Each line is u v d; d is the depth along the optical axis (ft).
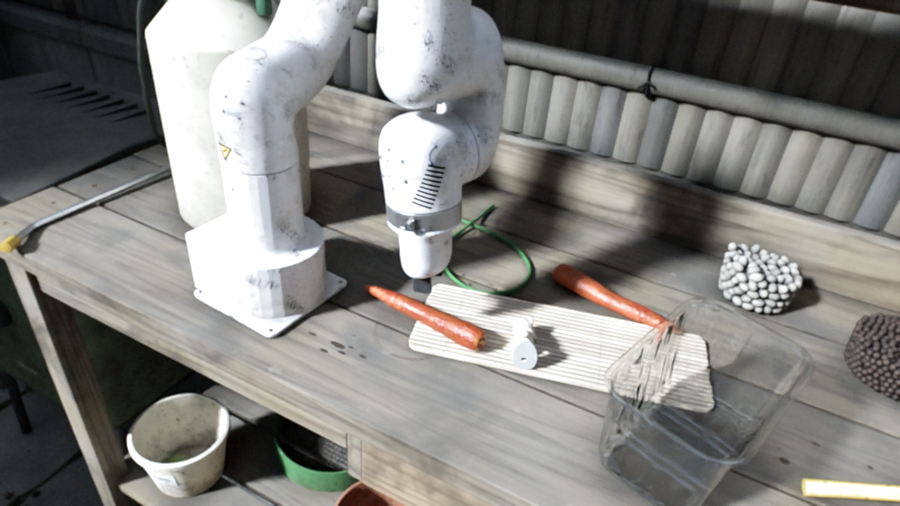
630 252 2.934
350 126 3.614
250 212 2.129
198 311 2.352
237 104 1.904
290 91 2.006
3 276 3.684
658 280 2.760
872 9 2.210
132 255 2.612
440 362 2.226
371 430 1.978
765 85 3.157
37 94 4.084
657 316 2.415
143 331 2.618
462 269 2.712
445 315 2.288
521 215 3.144
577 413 2.075
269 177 2.070
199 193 2.657
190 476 3.568
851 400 2.223
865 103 2.993
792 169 3.283
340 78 4.378
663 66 3.359
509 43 3.643
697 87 3.267
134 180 3.056
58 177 3.246
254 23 2.380
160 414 3.807
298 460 3.979
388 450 1.987
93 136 3.600
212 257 2.228
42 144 3.508
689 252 2.975
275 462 3.968
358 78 4.309
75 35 5.298
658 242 3.029
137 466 3.863
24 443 5.095
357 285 2.563
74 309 3.626
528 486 1.826
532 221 3.103
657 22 3.248
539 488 1.823
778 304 2.558
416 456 1.930
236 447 4.039
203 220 2.734
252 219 2.144
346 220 2.973
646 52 3.347
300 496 3.782
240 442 4.074
